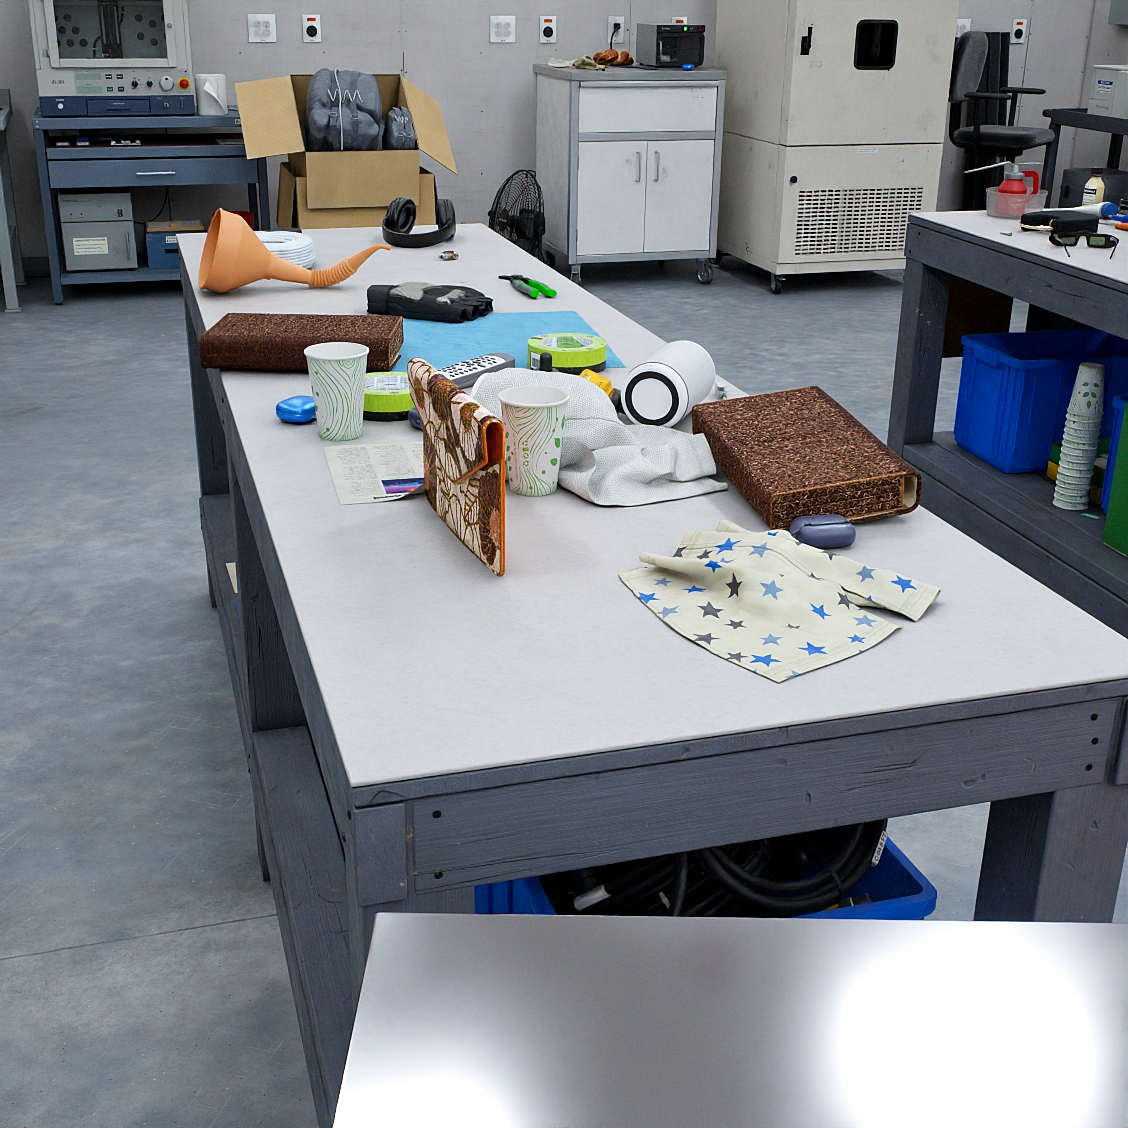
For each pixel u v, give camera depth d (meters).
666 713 1.132
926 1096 0.714
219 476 3.330
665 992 0.784
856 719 1.143
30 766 2.746
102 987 2.150
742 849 1.576
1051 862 1.273
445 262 2.912
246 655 2.246
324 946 1.787
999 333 3.698
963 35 7.497
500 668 1.202
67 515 4.017
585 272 7.449
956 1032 0.758
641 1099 0.709
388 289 2.461
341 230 3.262
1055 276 3.048
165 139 6.697
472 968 0.801
